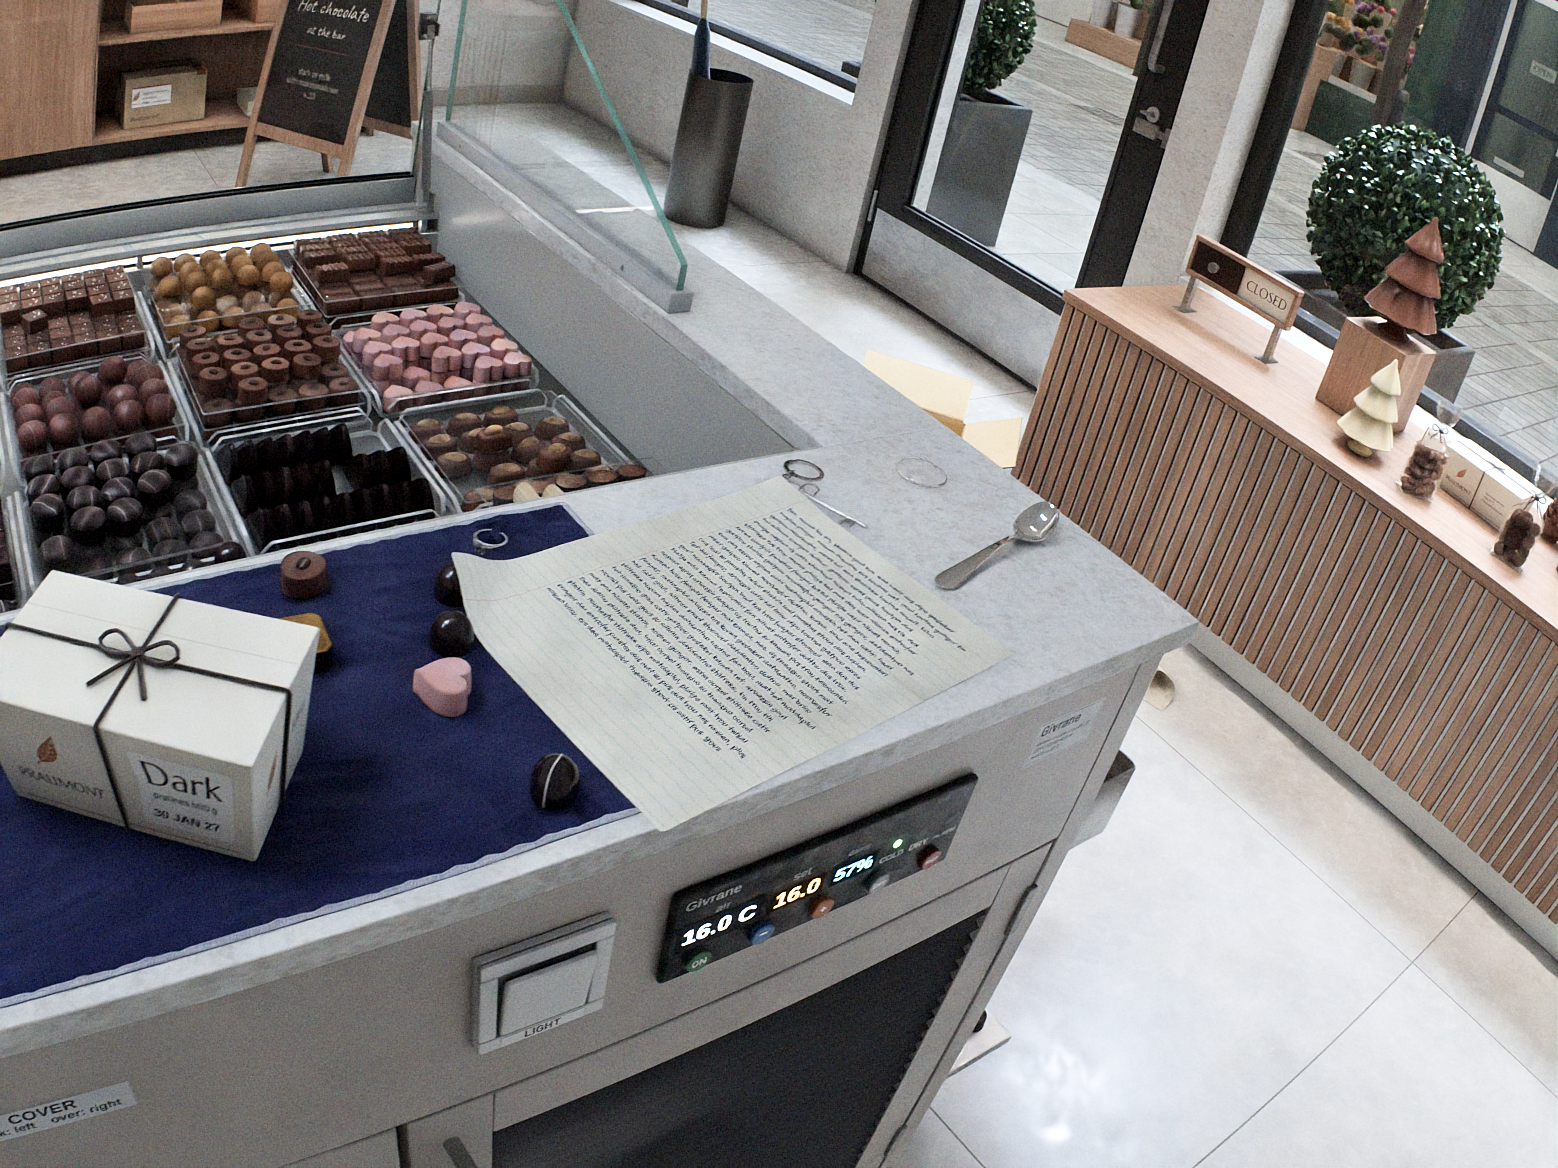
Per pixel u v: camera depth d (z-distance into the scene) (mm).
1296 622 2255
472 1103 665
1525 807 1897
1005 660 756
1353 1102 1559
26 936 435
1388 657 2098
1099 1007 1654
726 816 615
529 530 763
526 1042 660
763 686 687
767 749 645
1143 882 1883
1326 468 2132
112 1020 433
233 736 470
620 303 1129
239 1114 542
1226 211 2835
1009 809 861
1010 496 932
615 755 618
